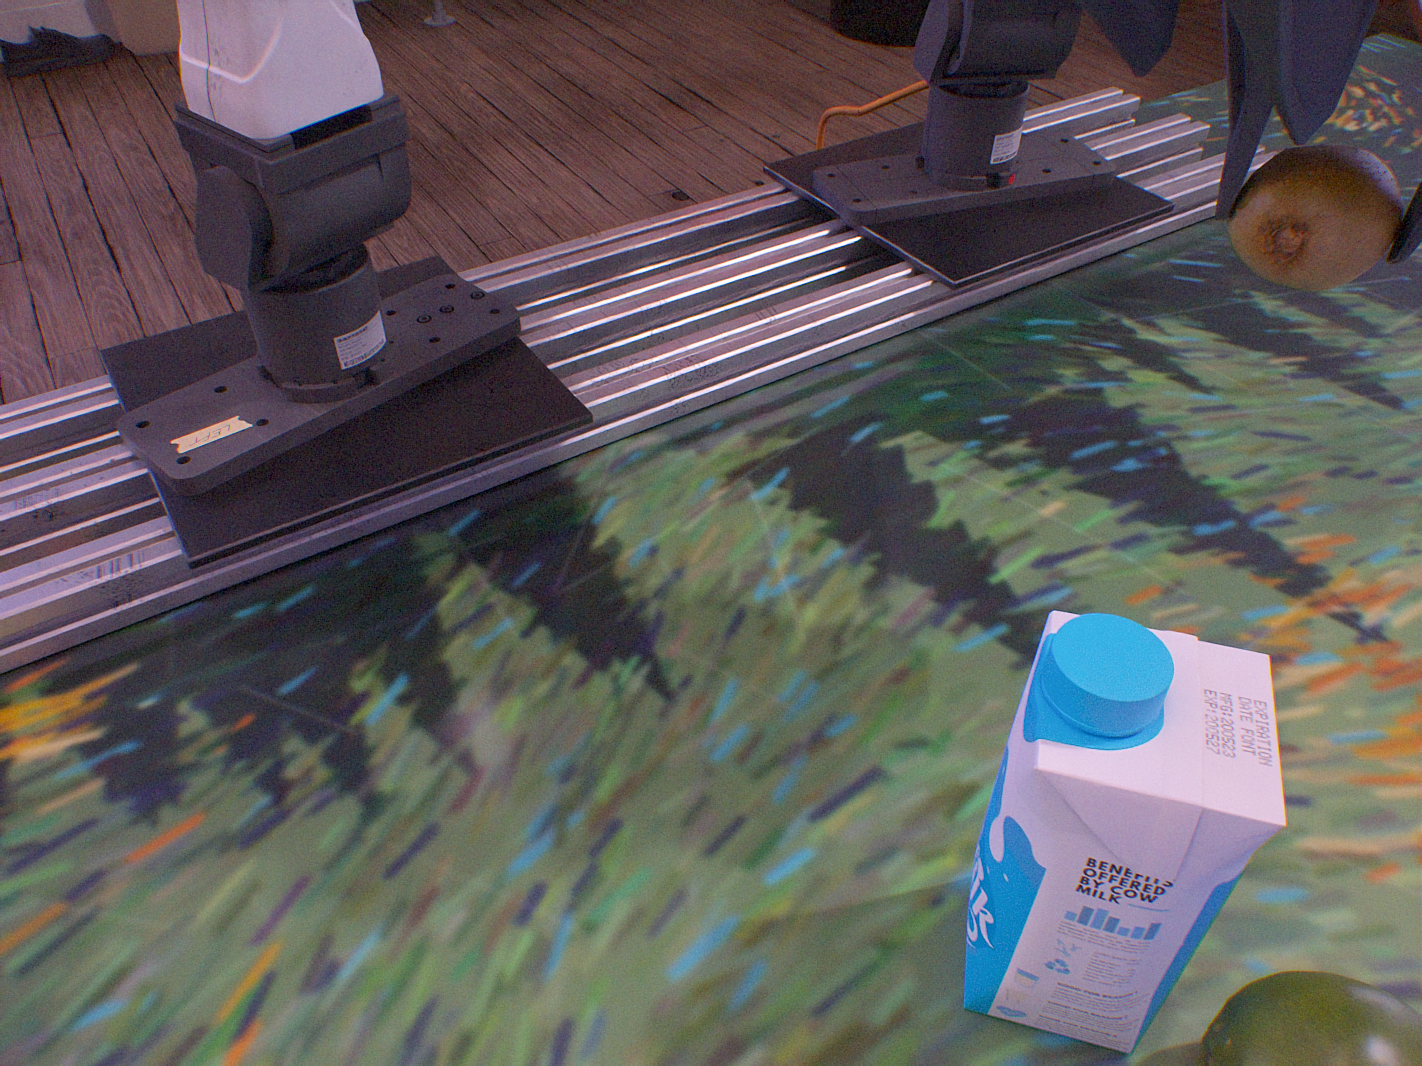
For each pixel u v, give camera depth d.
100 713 0.448
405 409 0.545
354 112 0.461
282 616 0.489
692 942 0.376
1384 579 0.509
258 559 0.501
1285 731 0.443
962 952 0.373
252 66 0.411
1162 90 2.955
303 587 0.503
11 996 0.360
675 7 3.471
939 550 0.523
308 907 0.385
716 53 3.153
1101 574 0.511
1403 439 0.590
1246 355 0.651
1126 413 0.607
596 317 0.622
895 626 0.486
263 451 0.510
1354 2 0.260
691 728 0.444
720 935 0.378
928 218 0.702
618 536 0.530
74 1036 0.350
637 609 0.493
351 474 0.507
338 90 0.440
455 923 0.380
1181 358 0.648
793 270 0.679
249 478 0.504
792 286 0.687
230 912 0.383
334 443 0.524
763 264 0.669
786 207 0.737
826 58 3.125
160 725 0.444
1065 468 0.570
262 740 0.438
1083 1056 0.347
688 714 0.449
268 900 0.387
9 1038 0.350
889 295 0.642
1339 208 0.327
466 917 0.382
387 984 0.364
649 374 0.579
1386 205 0.331
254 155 0.430
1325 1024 0.296
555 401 0.550
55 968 0.367
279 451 0.517
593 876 0.394
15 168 2.564
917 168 0.734
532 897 0.388
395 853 0.401
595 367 0.584
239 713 0.449
